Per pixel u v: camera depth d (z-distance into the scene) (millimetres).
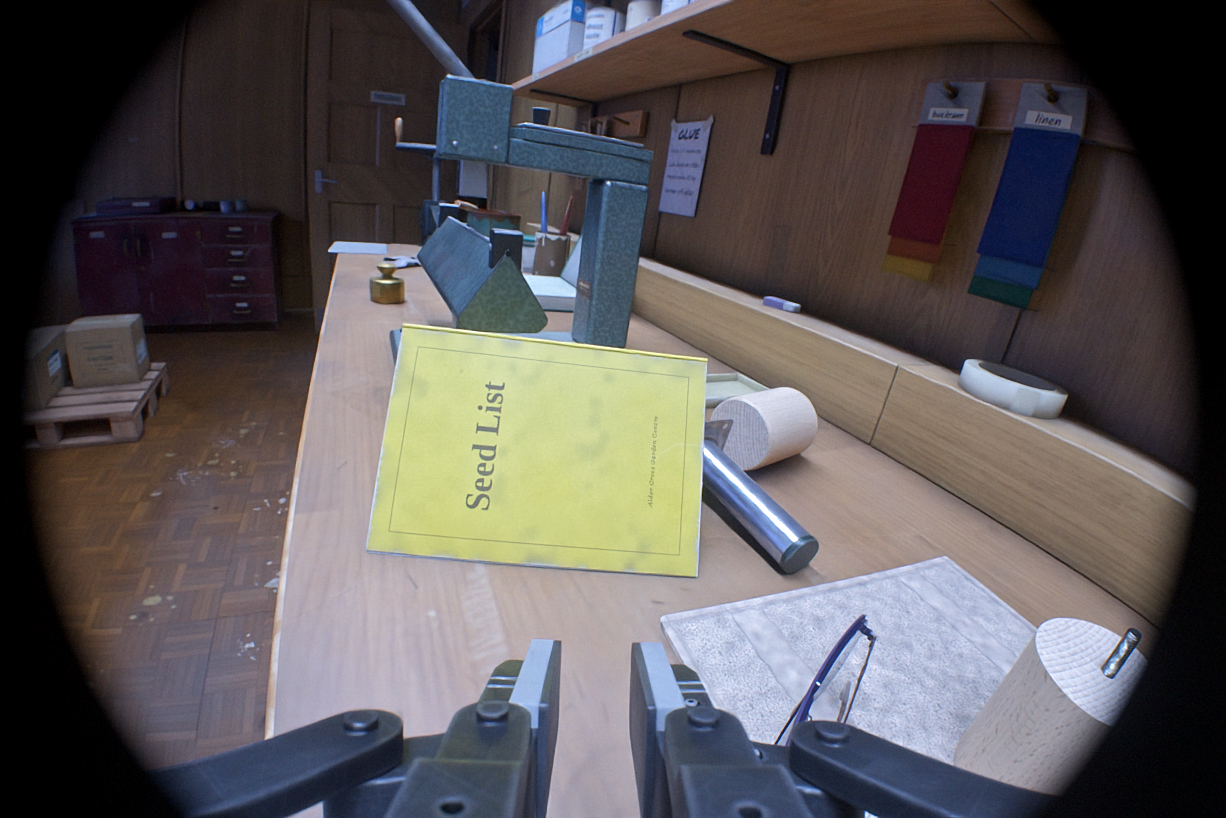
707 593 320
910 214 583
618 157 616
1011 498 437
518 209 2189
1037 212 455
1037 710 173
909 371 528
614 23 1013
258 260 3084
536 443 334
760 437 448
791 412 466
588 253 672
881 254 681
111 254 2672
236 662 1125
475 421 332
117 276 2738
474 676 242
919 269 584
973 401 467
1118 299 432
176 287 2928
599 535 328
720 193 981
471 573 307
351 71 2839
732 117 931
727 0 582
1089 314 459
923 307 632
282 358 2928
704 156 1010
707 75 951
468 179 564
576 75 1115
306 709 209
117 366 1981
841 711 210
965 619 315
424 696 227
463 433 330
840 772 62
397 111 3032
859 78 678
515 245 454
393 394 329
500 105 535
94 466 1684
